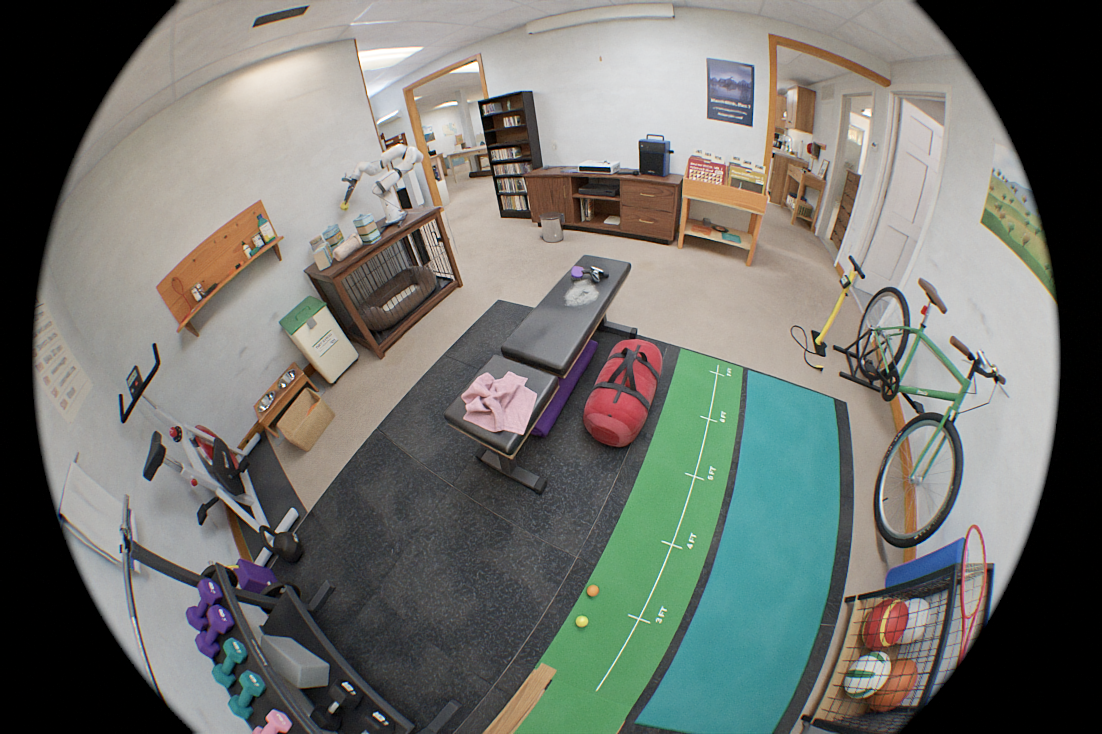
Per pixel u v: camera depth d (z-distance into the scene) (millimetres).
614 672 580
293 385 1472
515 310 1972
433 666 616
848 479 824
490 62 2074
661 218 2259
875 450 854
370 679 526
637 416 1063
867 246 1500
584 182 2663
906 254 1192
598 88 1958
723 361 1447
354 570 878
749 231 2189
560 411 1320
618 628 700
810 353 1384
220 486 754
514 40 1795
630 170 2347
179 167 449
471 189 5075
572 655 647
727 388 1320
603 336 1694
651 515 978
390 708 341
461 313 2044
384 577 870
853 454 896
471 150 5109
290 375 1579
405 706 463
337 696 286
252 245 1136
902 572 332
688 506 973
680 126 1902
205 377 1018
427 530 1024
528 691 550
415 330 1984
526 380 959
